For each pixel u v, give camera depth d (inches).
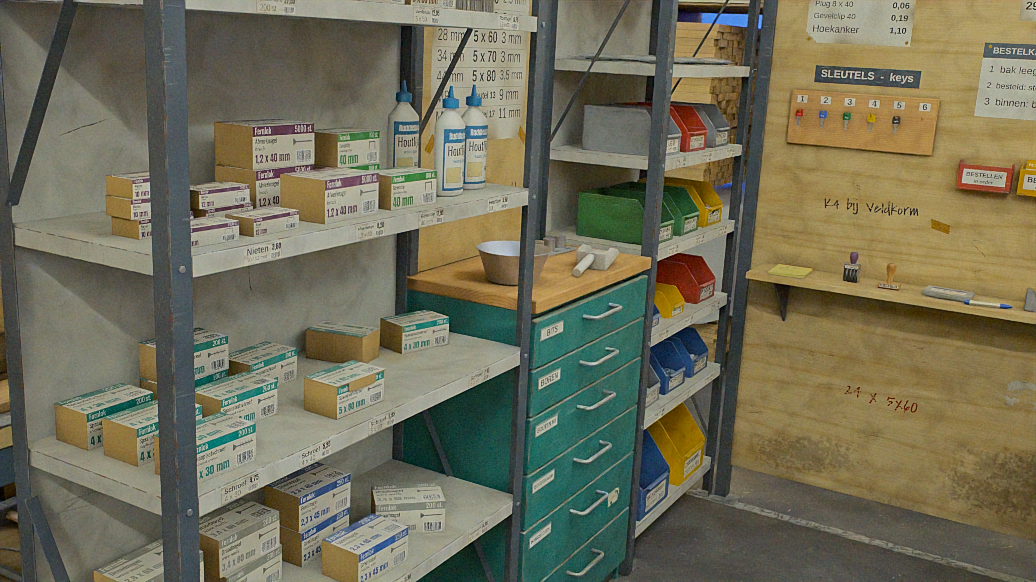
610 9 119.86
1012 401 116.39
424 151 91.43
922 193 117.34
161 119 49.95
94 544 67.55
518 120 104.63
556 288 90.39
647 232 106.24
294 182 63.59
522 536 91.11
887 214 119.70
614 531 109.50
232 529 69.06
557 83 111.71
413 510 80.79
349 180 64.54
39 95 54.20
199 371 67.62
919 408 121.80
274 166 66.60
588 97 118.61
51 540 61.85
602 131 109.81
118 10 62.63
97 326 65.01
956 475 121.01
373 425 68.68
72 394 64.20
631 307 103.68
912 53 115.24
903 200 118.53
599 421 101.30
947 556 123.41
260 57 73.37
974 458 119.64
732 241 130.02
